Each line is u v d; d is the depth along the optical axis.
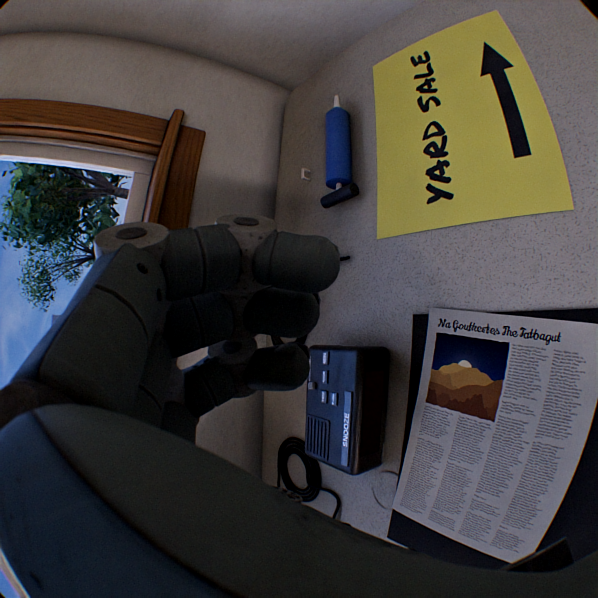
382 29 0.442
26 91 0.341
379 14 0.452
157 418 0.086
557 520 0.175
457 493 0.284
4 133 0.344
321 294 0.532
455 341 0.325
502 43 0.251
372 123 0.462
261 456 0.669
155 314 0.077
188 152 0.582
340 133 0.478
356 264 0.471
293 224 0.625
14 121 0.332
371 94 0.466
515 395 0.257
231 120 0.657
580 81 0.175
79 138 0.460
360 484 0.411
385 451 0.386
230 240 0.105
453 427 0.307
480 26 0.272
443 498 0.297
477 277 0.312
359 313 0.457
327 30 0.523
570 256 0.222
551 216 0.239
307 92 0.641
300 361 0.145
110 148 0.516
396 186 0.416
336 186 0.487
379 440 0.375
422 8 0.356
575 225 0.216
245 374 0.144
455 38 0.313
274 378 0.142
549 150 0.232
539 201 0.249
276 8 0.455
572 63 0.175
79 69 0.415
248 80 0.685
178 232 0.097
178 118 0.535
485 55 0.279
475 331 0.305
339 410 0.381
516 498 0.225
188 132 0.580
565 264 0.227
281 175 0.689
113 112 0.473
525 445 0.234
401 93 0.409
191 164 0.587
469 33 0.291
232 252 0.105
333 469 0.461
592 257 0.201
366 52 0.479
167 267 0.092
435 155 0.361
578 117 0.193
